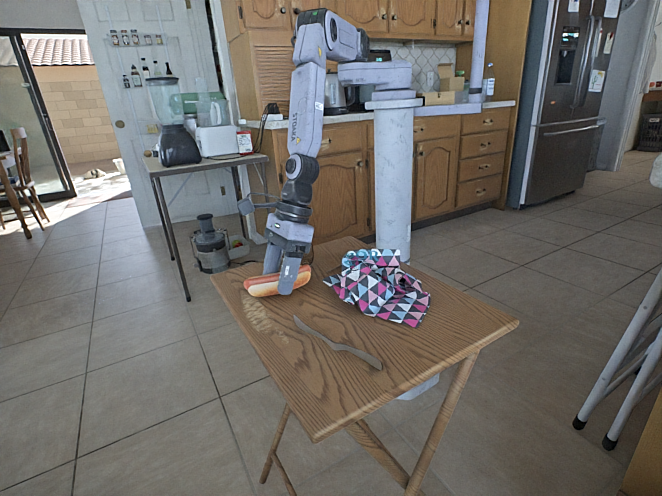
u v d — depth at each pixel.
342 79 0.915
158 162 1.926
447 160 2.591
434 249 2.411
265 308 0.614
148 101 2.927
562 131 2.798
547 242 2.401
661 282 0.796
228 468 1.035
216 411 1.235
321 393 0.427
